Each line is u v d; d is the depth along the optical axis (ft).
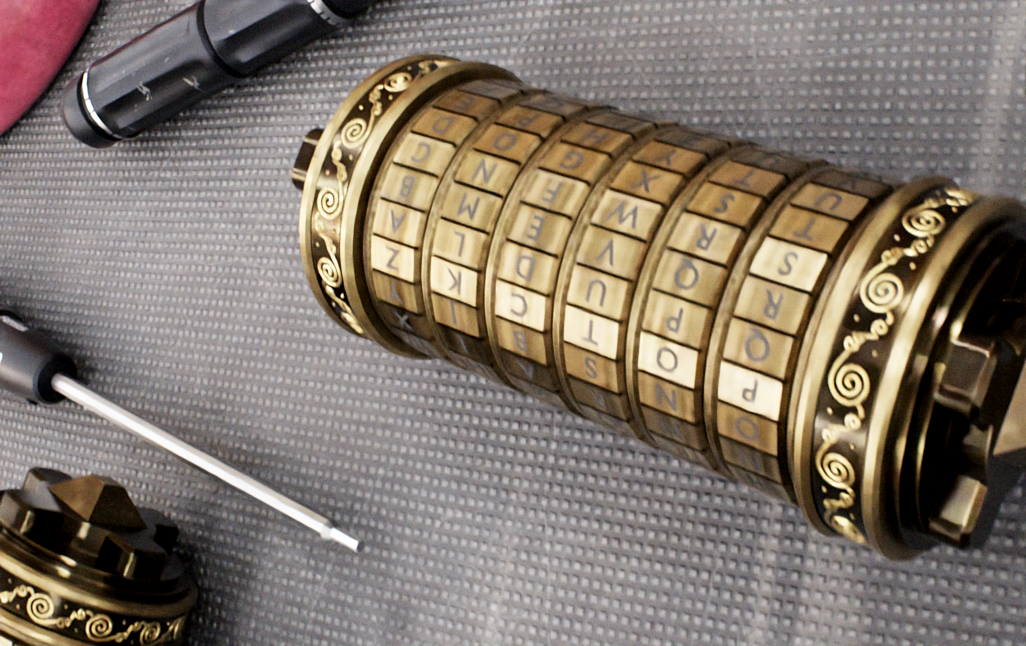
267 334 0.860
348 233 0.643
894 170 0.648
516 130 0.613
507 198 0.598
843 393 0.492
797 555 0.639
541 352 0.592
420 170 0.628
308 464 0.820
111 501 0.799
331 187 0.651
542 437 0.731
